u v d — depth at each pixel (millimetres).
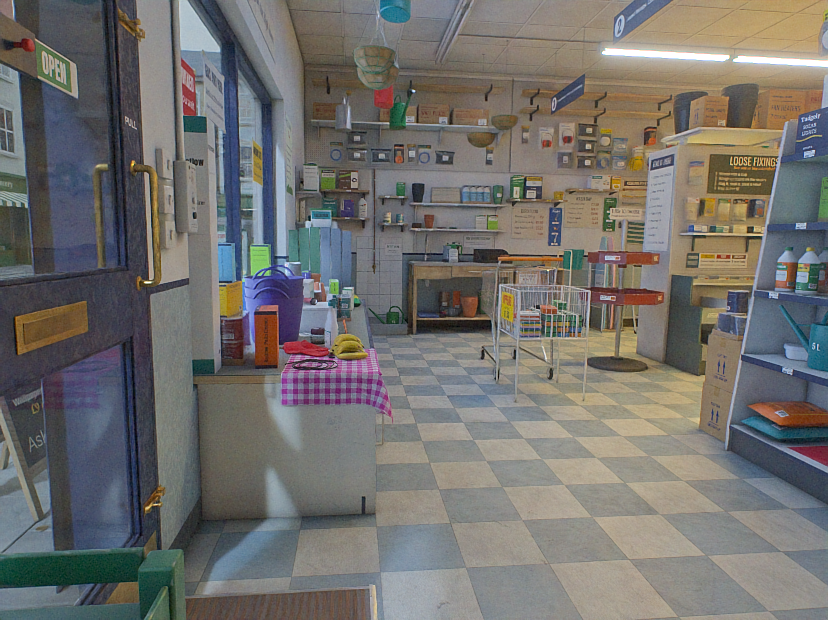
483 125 6603
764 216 5097
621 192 7200
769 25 5236
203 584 1759
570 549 1992
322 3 4902
